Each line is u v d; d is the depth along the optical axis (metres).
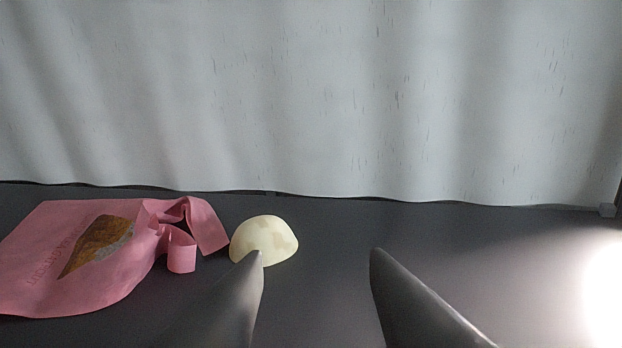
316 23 0.672
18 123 0.869
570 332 0.535
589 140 0.689
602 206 0.716
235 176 0.853
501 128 0.695
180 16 0.705
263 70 0.730
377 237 0.714
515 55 0.638
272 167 0.828
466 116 0.706
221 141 0.815
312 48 0.691
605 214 0.715
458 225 0.726
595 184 0.722
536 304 0.576
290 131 0.773
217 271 0.671
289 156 0.801
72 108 0.828
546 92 0.661
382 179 0.793
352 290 0.619
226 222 0.778
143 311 0.612
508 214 0.742
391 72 0.689
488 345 0.101
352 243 0.706
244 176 0.851
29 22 0.754
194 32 0.715
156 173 0.881
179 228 0.772
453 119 0.714
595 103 0.658
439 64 0.670
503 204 0.763
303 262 0.676
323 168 0.796
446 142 0.735
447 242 0.692
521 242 0.680
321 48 0.689
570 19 0.607
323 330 0.564
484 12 0.622
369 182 0.803
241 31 0.703
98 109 0.829
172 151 0.835
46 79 0.811
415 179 0.769
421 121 0.715
